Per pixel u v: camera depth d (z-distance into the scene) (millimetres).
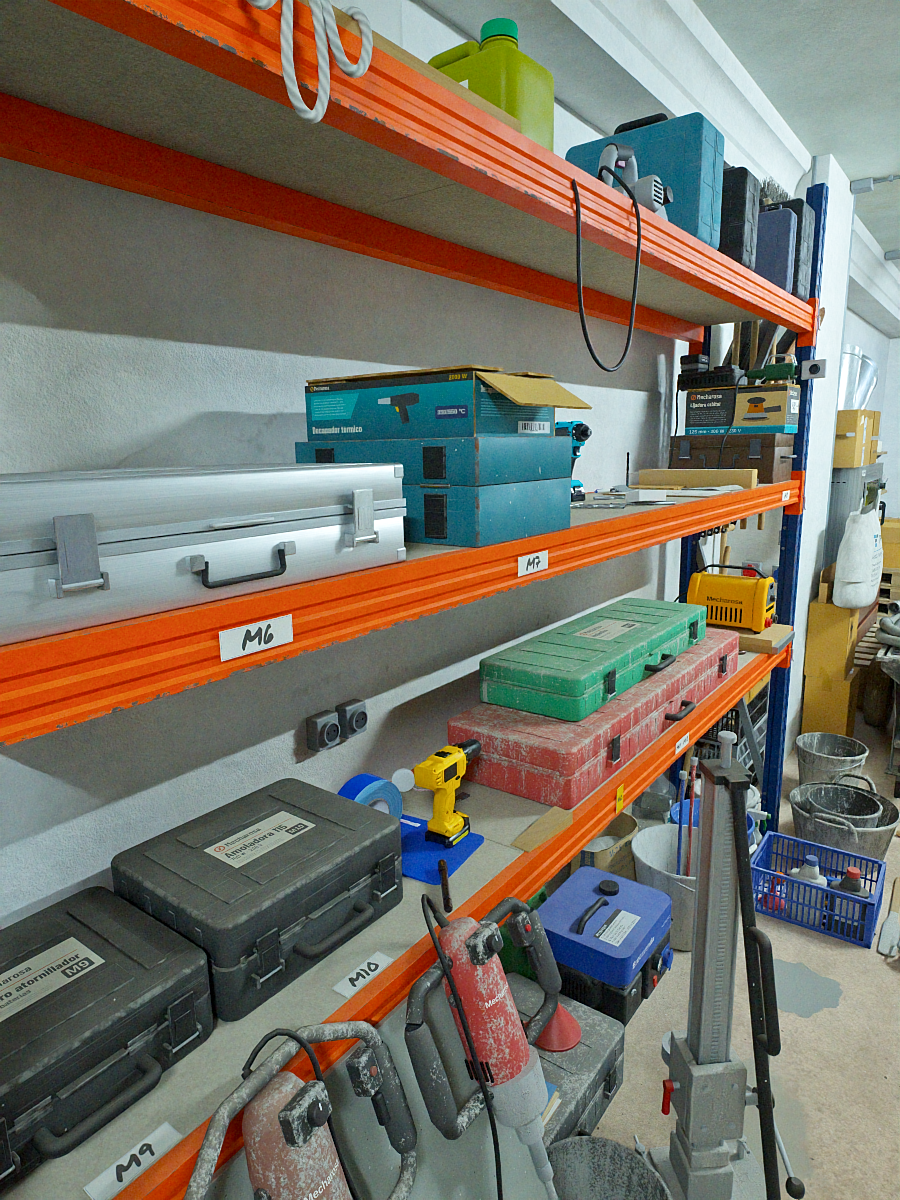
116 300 1194
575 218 1284
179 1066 954
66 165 999
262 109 978
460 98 1003
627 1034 2136
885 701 4155
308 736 1629
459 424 1182
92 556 670
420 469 1210
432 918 1241
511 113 1194
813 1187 1689
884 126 3019
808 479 3648
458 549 1160
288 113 991
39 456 1126
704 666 2219
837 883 2541
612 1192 1541
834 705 3979
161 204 1236
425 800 1654
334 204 1359
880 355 7252
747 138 2804
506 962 2333
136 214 1204
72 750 1217
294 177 1227
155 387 1263
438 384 1191
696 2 2135
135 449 1247
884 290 5638
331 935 1101
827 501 4082
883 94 2735
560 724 1704
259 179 1225
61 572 651
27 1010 887
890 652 3600
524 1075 1115
